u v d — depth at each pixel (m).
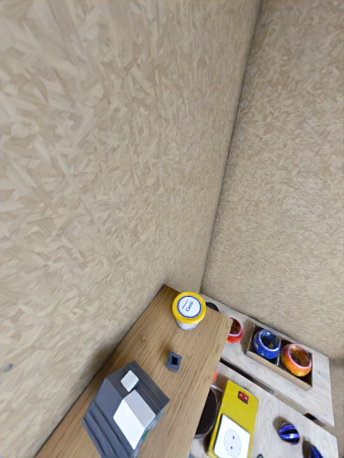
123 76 0.191
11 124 0.131
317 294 0.718
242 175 0.621
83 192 0.196
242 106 0.526
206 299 1.017
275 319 0.888
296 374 0.750
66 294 0.223
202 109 0.357
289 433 0.635
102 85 0.176
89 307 0.267
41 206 0.165
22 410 0.230
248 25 0.409
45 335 0.217
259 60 0.465
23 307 0.183
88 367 0.320
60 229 0.188
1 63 0.119
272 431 0.665
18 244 0.159
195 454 0.614
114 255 0.277
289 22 0.418
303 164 0.529
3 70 0.121
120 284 0.318
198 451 0.619
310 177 0.537
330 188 0.529
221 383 0.748
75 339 0.265
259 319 0.939
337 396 0.961
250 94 0.505
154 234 0.362
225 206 0.708
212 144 0.462
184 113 0.309
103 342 0.334
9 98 0.126
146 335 0.401
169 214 0.389
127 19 0.177
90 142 0.184
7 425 0.219
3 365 0.188
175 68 0.254
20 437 0.243
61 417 0.303
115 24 0.169
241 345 0.857
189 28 0.253
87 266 0.237
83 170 0.187
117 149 0.215
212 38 0.307
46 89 0.141
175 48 0.242
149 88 0.226
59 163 0.165
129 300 0.365
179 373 0.356
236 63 0.421
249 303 0.913
